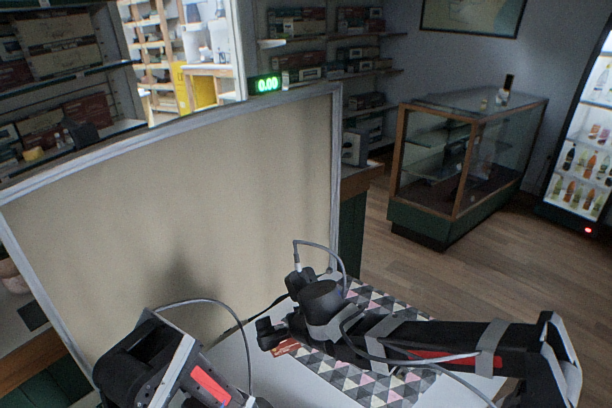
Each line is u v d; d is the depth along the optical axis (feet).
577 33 7.632
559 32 7.830
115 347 1.457
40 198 1.803
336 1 9.091
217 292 3.219
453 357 1.310
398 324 1.634
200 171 2.434
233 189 2.700
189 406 2.342
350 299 3.755
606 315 7.133
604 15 7.218
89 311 2.428
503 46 8.809
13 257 1.775
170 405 3.048
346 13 9.216
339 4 9.213
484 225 9.509
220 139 2.380
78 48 5.582
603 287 7.757
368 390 3.028
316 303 1.719
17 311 2.989
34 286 1.960
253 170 2.688
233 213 2.836
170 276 2.721
